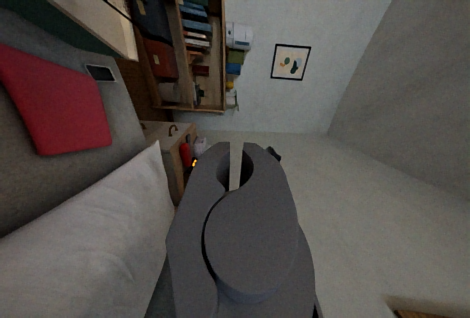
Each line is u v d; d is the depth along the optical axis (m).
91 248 0.216
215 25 1.445
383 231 0.779
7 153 0.212
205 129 1.996
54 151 0.236
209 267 0.057
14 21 0.229
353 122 1.798
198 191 0.077
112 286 0.234
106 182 0.275
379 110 1.529
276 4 1.448
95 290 0.214
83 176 0.283
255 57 1.628
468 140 1.085
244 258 0.053
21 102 0.214
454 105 1.138
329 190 1.021
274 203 0.075
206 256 0.058
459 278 0.663
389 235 0.765
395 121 1.402
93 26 0.227
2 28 0.220
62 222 0.212
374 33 1.667
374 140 1.559
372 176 1.239
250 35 1.327
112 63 0.349
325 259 0.622
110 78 0.332
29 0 0.200
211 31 1.301
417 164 1.268
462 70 1.134
